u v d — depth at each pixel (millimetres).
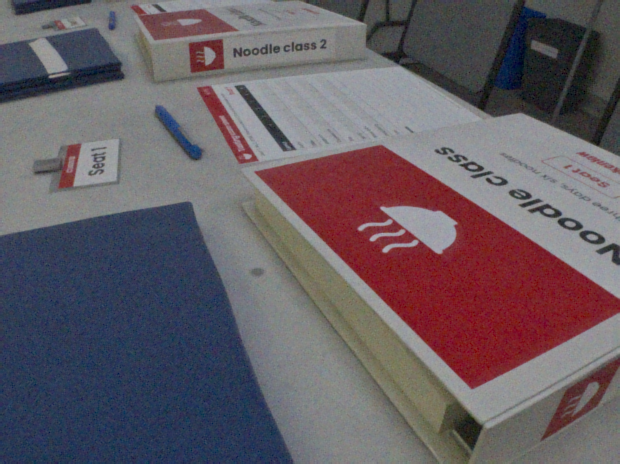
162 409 240
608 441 250
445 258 304
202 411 240
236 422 236
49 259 329
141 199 437
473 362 234
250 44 690
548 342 242
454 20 1130
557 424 243
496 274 289
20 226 403
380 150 435
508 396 216
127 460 217
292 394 279
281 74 695
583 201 359
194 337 277
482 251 309
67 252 336
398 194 370
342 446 253
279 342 310
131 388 249
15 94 630
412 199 364
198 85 660
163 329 282
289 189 379
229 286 350
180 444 225
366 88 653
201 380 255
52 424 229
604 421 260
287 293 345
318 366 295
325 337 314
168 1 1113
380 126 559
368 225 336
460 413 253
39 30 939
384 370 289
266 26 719
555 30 2374
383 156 425
